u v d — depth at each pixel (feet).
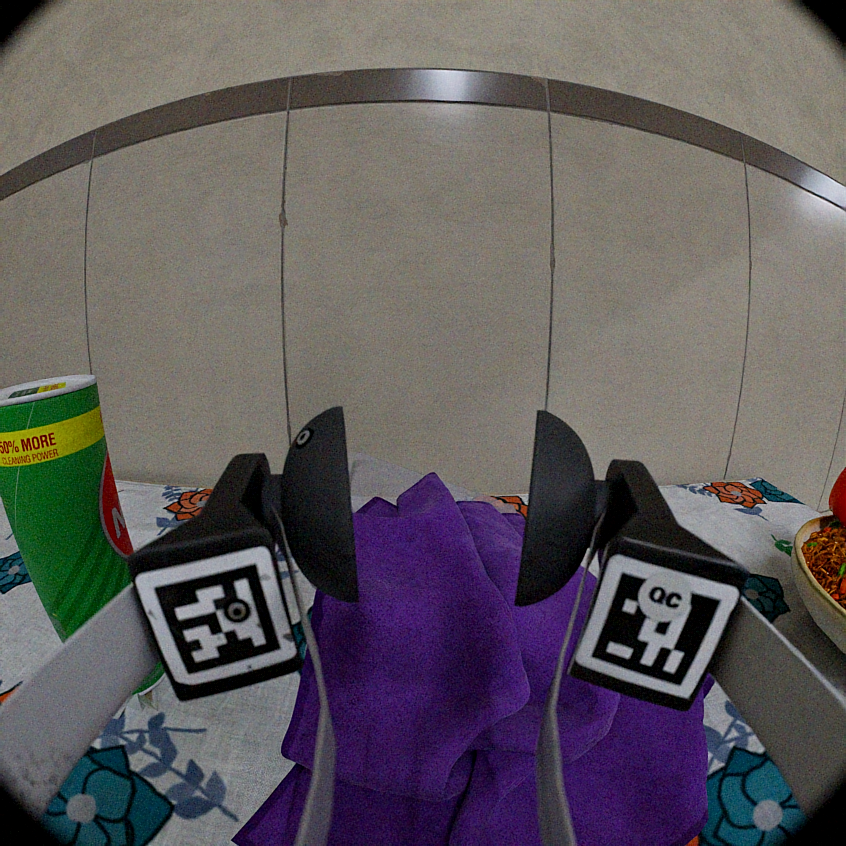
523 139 1.257
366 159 1.276
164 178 1.257
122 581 0.537
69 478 0.450
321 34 1.122
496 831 0.356
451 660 0.552
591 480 0.224
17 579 0.741
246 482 0.204
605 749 0.479
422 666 0.544
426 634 0.552
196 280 1.370
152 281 1.363
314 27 1.110
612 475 0.251
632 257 1.366
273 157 1.261
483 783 0.406
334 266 1.374
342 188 1.302
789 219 1.290
